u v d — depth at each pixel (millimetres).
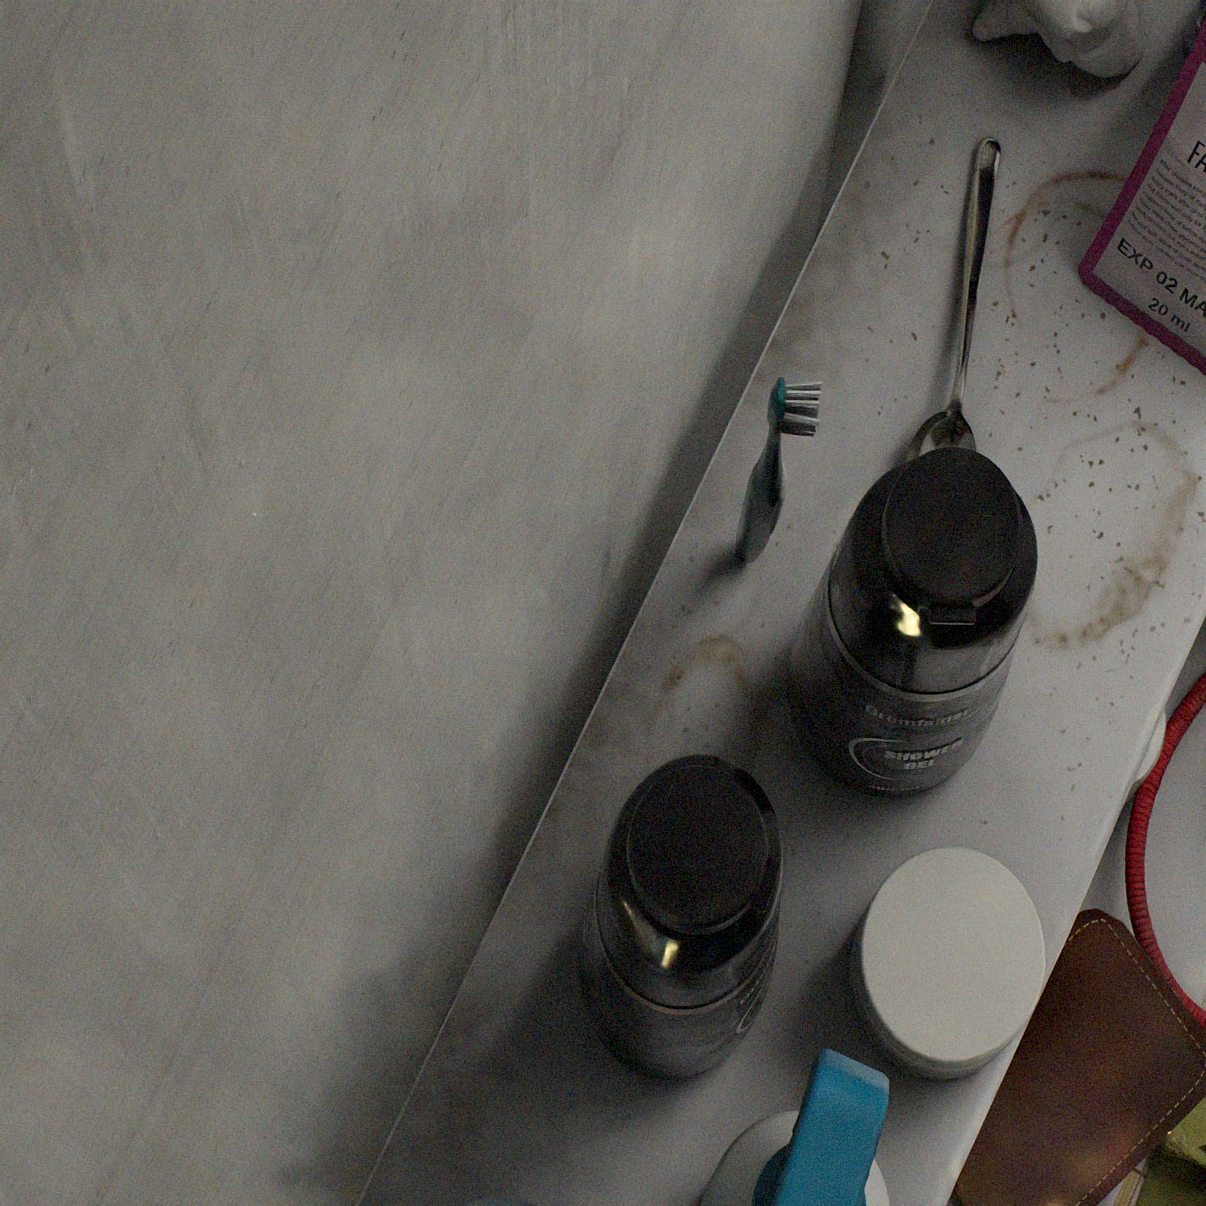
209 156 499
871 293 1281
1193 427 1273
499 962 1234
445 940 1280
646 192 933
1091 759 1250
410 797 1012
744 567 1262
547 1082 1226
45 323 457
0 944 591
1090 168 1291
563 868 1240
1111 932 1681
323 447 668
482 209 717
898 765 1189
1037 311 1281
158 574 582
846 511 1266
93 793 608
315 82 538
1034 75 1298
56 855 602
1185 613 1260
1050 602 1261
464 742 1077
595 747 1248
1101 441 1272
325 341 628
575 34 731
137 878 679
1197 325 1262
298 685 755
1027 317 1280
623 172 878
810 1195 1009
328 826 885
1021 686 1255
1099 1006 1676
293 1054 1014
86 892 639
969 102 1296
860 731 1165
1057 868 1242
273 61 509
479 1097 1225
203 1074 867
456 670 987
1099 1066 1673
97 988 689
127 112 451
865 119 1334
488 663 1049
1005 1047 1231
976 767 1249
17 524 487
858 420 1272
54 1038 670
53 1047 672
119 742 610
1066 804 1247
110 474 524
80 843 616
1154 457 1271
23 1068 654
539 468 969
